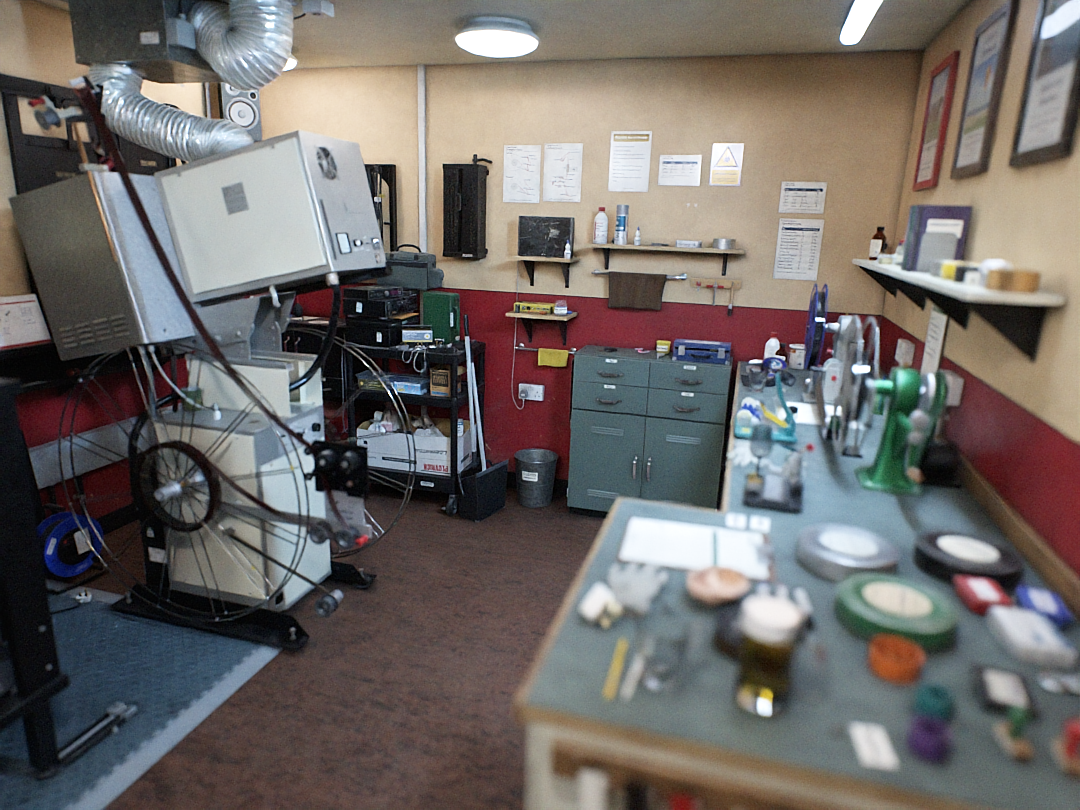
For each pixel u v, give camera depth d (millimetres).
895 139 3263
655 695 1033
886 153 3286
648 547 1500
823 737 959
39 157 2942
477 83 3749
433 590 3051
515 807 1933
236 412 2719
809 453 2192
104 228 2400
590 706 1005
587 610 1206
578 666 1095
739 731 965
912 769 907
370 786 1988
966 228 2167
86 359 3264
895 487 1882
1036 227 1689
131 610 2765
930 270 2031
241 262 2585
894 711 1016
